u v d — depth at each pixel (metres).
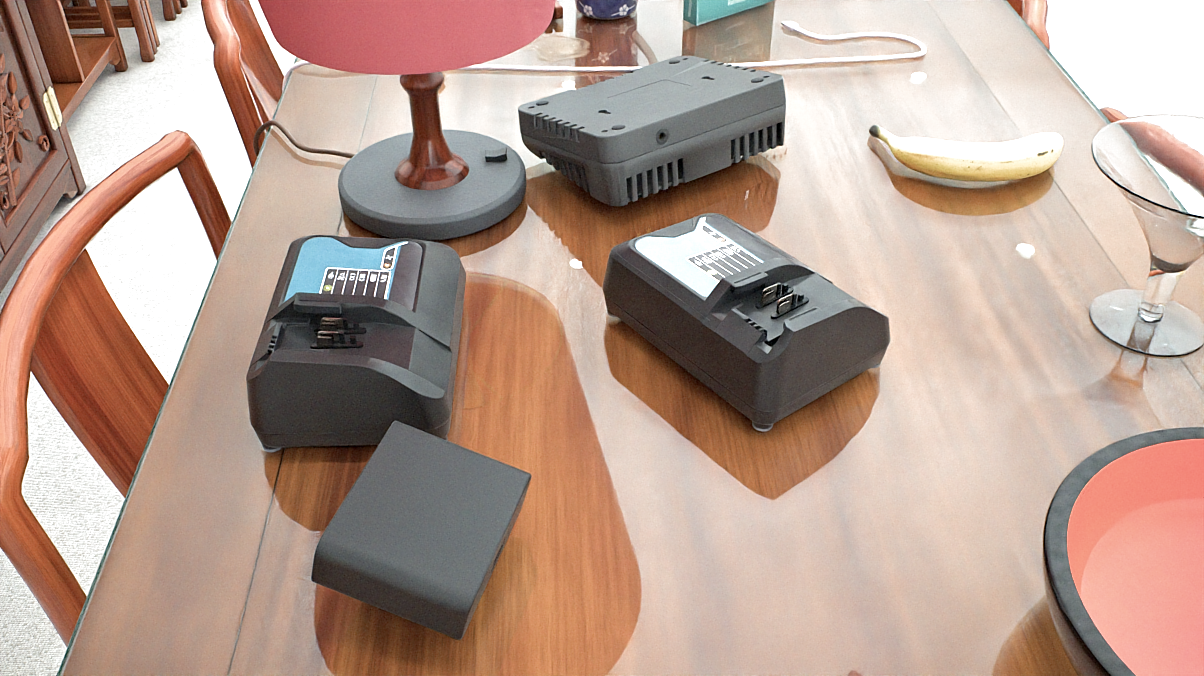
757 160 1.098
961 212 1.023
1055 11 3.476
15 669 1.613
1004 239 0.988
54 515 1.845
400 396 0.740
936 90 1.216
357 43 0.826
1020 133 1.141
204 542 0.716
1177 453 0.679
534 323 0.895
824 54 1.288
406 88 0.960
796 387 0.772
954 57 1.281
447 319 0.817
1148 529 0.688
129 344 1.100
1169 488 0.691
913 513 0.735
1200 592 0.659
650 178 1.019
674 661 0.646
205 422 0.804
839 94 1.209
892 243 0.983
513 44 0.870
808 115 1.171
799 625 0.665
